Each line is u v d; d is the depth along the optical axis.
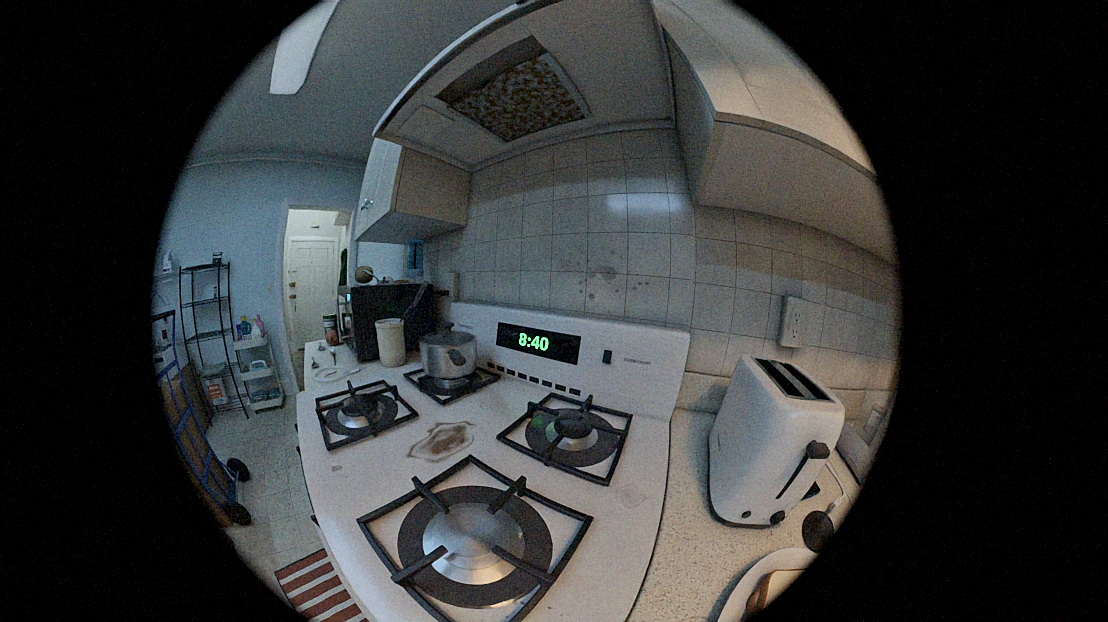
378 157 0.633
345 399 0.372
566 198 0.545
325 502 0.120
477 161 0.690
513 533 0.162
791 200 0.147
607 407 0.456
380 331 0.587
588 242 0.530
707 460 0.235
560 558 0.127
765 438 0.105
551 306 0.615
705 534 0.104
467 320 0.714
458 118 0.420
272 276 1.097
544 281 0.618
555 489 0.237
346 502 0.139
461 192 0.727
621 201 0.463
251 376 0.748
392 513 0.155
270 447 0.578
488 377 0.609
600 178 0.481
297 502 0.378
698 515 0.139
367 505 0.151
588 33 0.132
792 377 0.134
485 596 0.075
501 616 0.052
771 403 0.117
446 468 0.261
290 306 2.231
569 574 0.105
